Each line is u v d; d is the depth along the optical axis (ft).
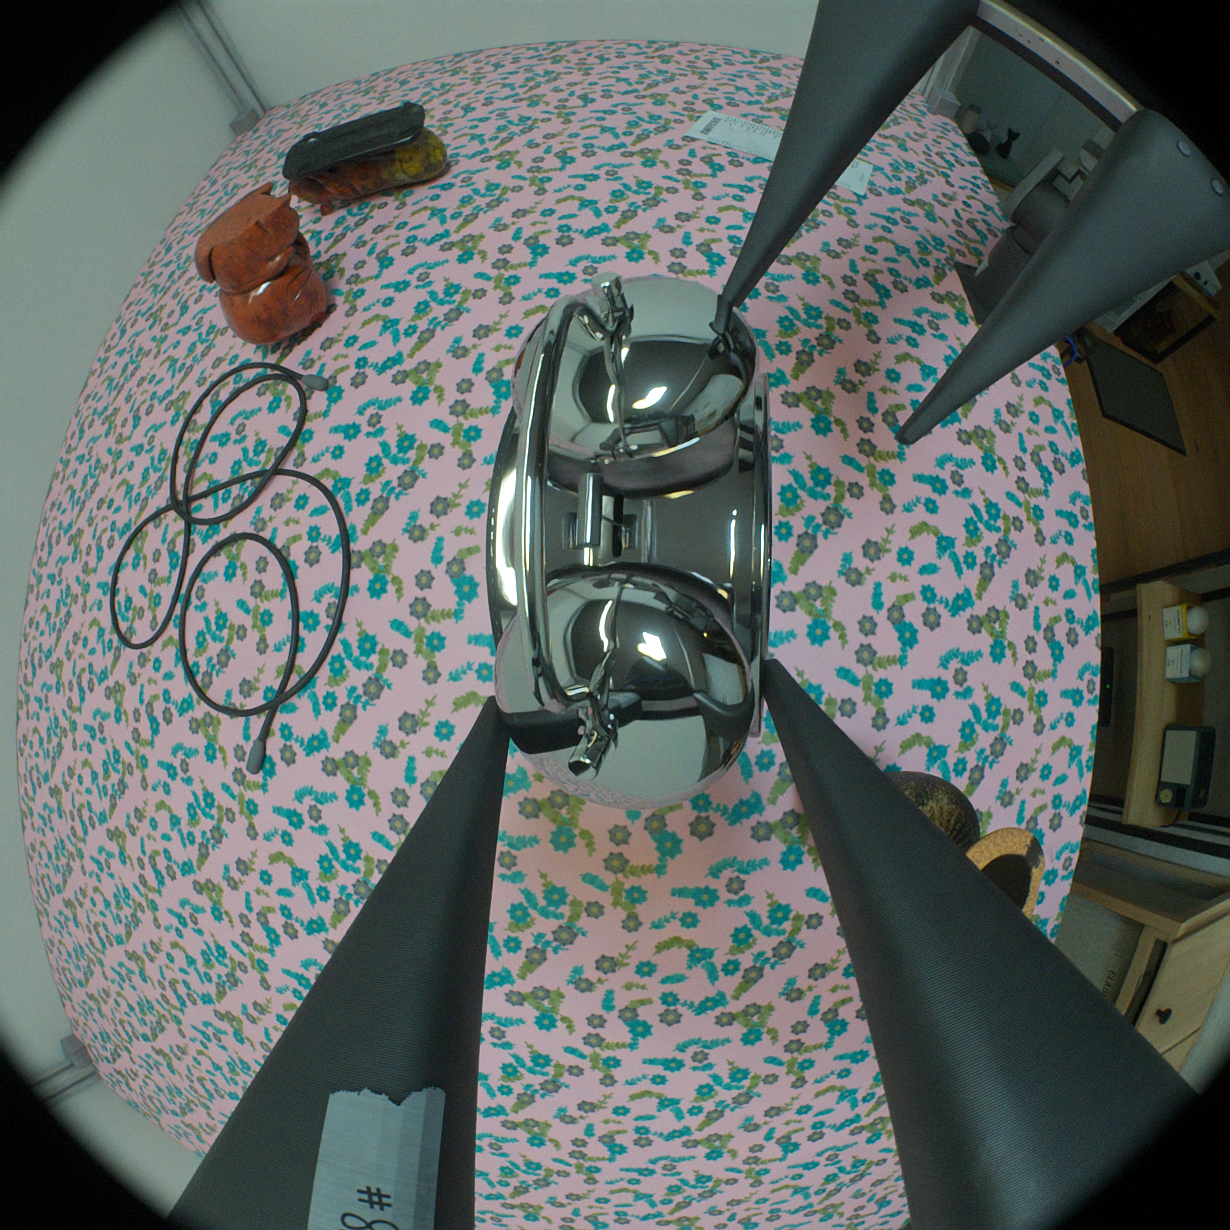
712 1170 0.901
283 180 1.432
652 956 1.019
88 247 1.059
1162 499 3.803
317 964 1.033
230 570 1.181
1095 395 3.994
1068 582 1.085
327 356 1.254
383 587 1.153
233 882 1.068
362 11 1.118
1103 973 1.731
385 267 1.292
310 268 1.090
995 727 1.050
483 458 1.183
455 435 1.195
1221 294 4.284
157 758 1.121
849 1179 0.857
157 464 1.250
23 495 1.152
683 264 1.242
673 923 1.029
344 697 1.123
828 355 1.189
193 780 1.109
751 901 1.028
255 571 1.176
